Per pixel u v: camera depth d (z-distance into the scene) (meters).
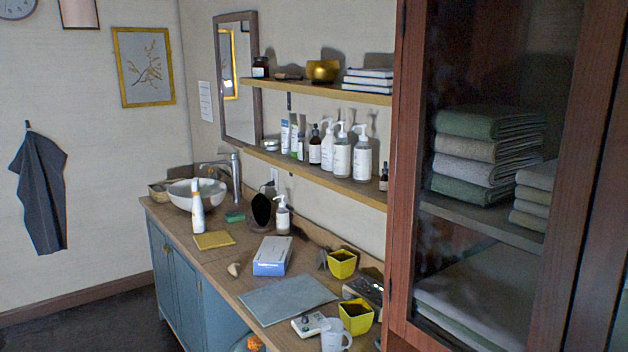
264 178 2.335
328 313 1.459
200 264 1.794
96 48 2.727
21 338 2.694
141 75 2.914
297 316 1.443
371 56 1.485
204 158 3.065
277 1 1.911
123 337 2.699
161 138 3.103
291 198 2.129
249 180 2.500
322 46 1.701
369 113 1.546
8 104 2.534
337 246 1.838
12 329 2.781
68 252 2.926
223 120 2.584
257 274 1.702
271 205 2.285
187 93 3.112
